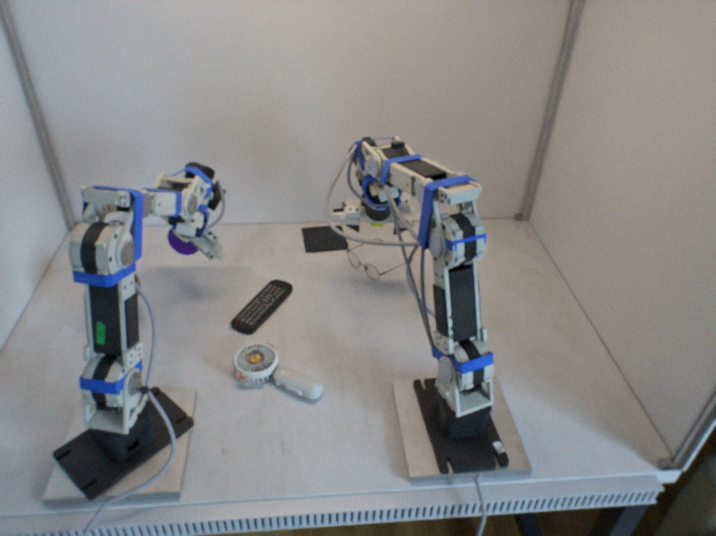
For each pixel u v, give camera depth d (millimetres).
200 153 1501
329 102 1450
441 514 995
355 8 1321
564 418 1125
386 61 1401
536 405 1149
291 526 976
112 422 959
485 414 1017
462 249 904
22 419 1081
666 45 1048
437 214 910
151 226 1617
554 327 1335
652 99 1094
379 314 1351
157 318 1315
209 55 1354
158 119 1436
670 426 1068
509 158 1594
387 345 1270
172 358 1217
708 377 963
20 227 1317
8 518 930
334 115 1472
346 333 1296
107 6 1271
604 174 1274
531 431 1097
